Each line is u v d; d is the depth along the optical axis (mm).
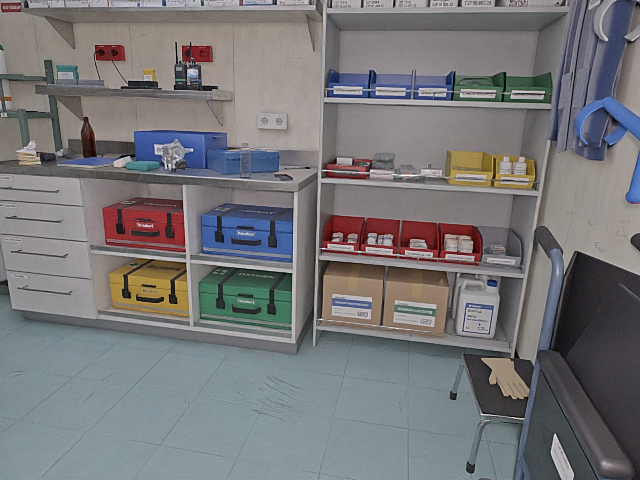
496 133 2253
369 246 2161
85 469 1485
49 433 1641
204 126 2544
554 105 1645
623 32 1224
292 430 1699
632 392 687
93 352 2187
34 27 2582
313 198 2311
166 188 2684
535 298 1963
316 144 2450
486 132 2261
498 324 2359
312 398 1892
